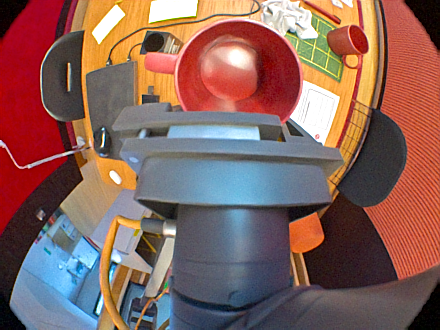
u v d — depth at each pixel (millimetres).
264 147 54
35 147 519
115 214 1028
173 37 205
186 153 54
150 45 216
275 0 159
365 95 785
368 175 414
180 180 51
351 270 719
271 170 53
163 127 70
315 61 255
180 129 62
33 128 464
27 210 413
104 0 139
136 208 1100
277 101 104
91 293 2661
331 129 353
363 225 788
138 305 248
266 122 61
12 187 274
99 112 350
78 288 2446
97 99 326
